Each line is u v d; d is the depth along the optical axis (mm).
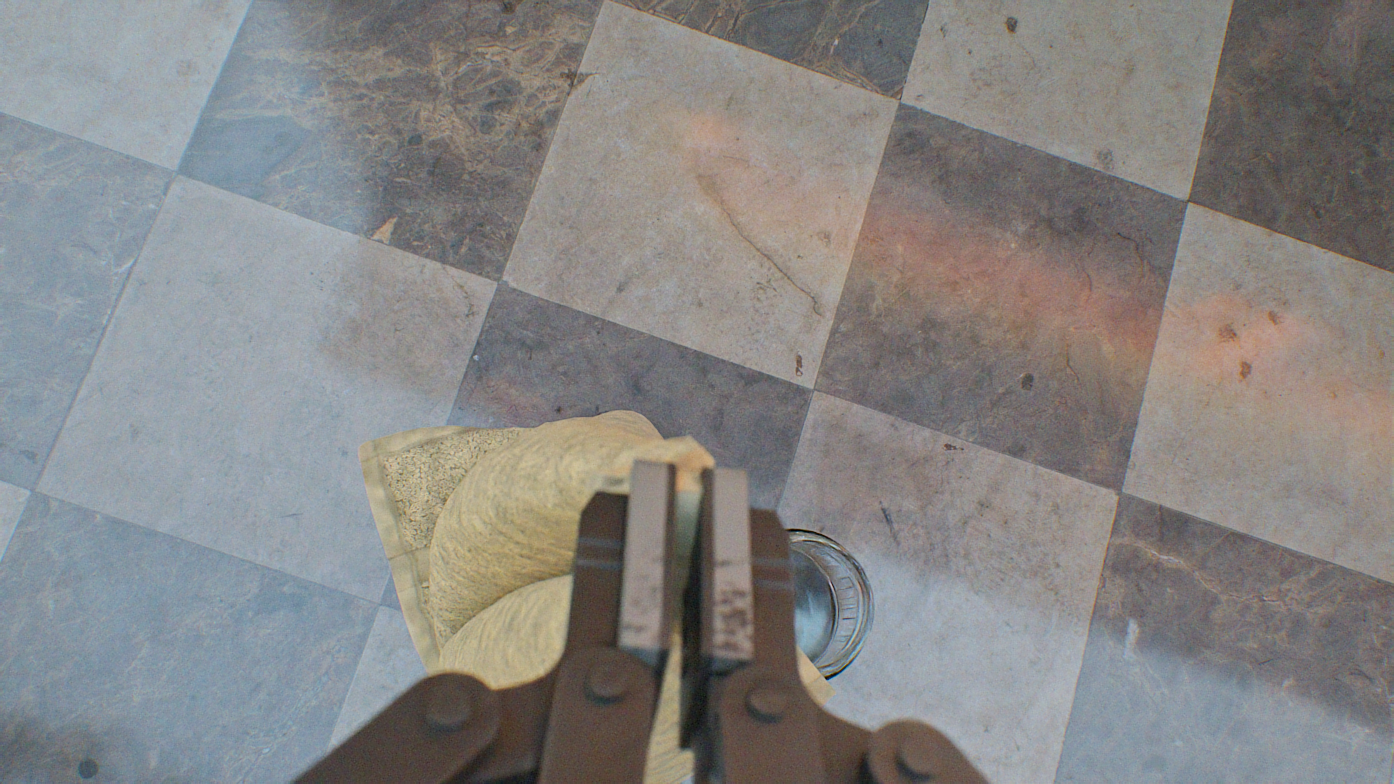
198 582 577
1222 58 696
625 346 623
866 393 632
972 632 612
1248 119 689
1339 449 654
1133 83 686
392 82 639
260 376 600
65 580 571
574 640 154
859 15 676
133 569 576
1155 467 640
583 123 646
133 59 627
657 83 655
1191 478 641
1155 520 634
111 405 590
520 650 280
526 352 617
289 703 571
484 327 617
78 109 618
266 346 604
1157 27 695
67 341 594
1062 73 683
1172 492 639
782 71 664
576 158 641
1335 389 661
